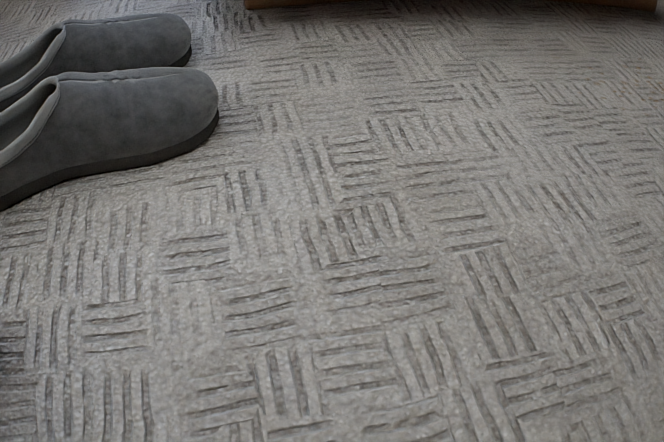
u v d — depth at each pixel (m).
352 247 0.400
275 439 0.297
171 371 0.324
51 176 0.426
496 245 0.406
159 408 0.306
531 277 0.385
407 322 0.356
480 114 0.525
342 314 0.359
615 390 0.319
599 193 0.452
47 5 0.724
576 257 0.400
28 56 0.505
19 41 0.640
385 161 0.468
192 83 0.458
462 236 0.411
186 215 0.416
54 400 0.301
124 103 0.424
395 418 0.309
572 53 0.637
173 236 0.401
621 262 0.397
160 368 0.325
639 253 0.404
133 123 0.427
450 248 0.402
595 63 0.625
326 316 0.358
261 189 0.439
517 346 0.345
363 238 0.406
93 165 0.437
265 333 0.347
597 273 0.389
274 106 0.520
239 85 0.545
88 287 0.364
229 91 0.537
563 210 0.435
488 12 0.702
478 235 0.412
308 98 0.531
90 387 0.310
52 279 0.367
